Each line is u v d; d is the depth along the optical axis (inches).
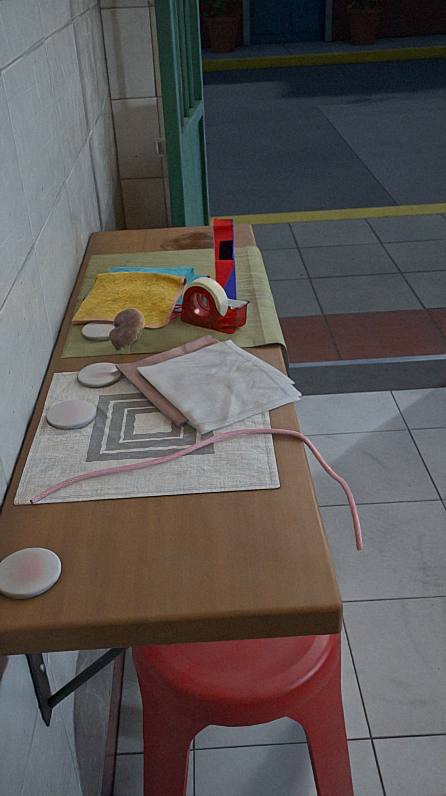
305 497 28.06
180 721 37.89
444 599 64.49
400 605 64.10
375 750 52.96
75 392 35.46
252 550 25.74
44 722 33.63
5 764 27.59
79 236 50.89
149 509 27.87
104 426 32.81
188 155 68.06
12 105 34.43
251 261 48.81
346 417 89.56
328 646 39.09
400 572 67.40
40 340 37.06
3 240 31.39
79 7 57.86
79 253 50.45
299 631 23.88
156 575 24.92
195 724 37.48
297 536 26.24
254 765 52.36
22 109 36.39
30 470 30.26
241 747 53.55
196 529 26.79
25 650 23.81
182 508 27.83
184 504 28.02
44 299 38.64
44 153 40.98
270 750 53.25
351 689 57.22
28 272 35.43
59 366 37.85
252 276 46.65
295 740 53.83
